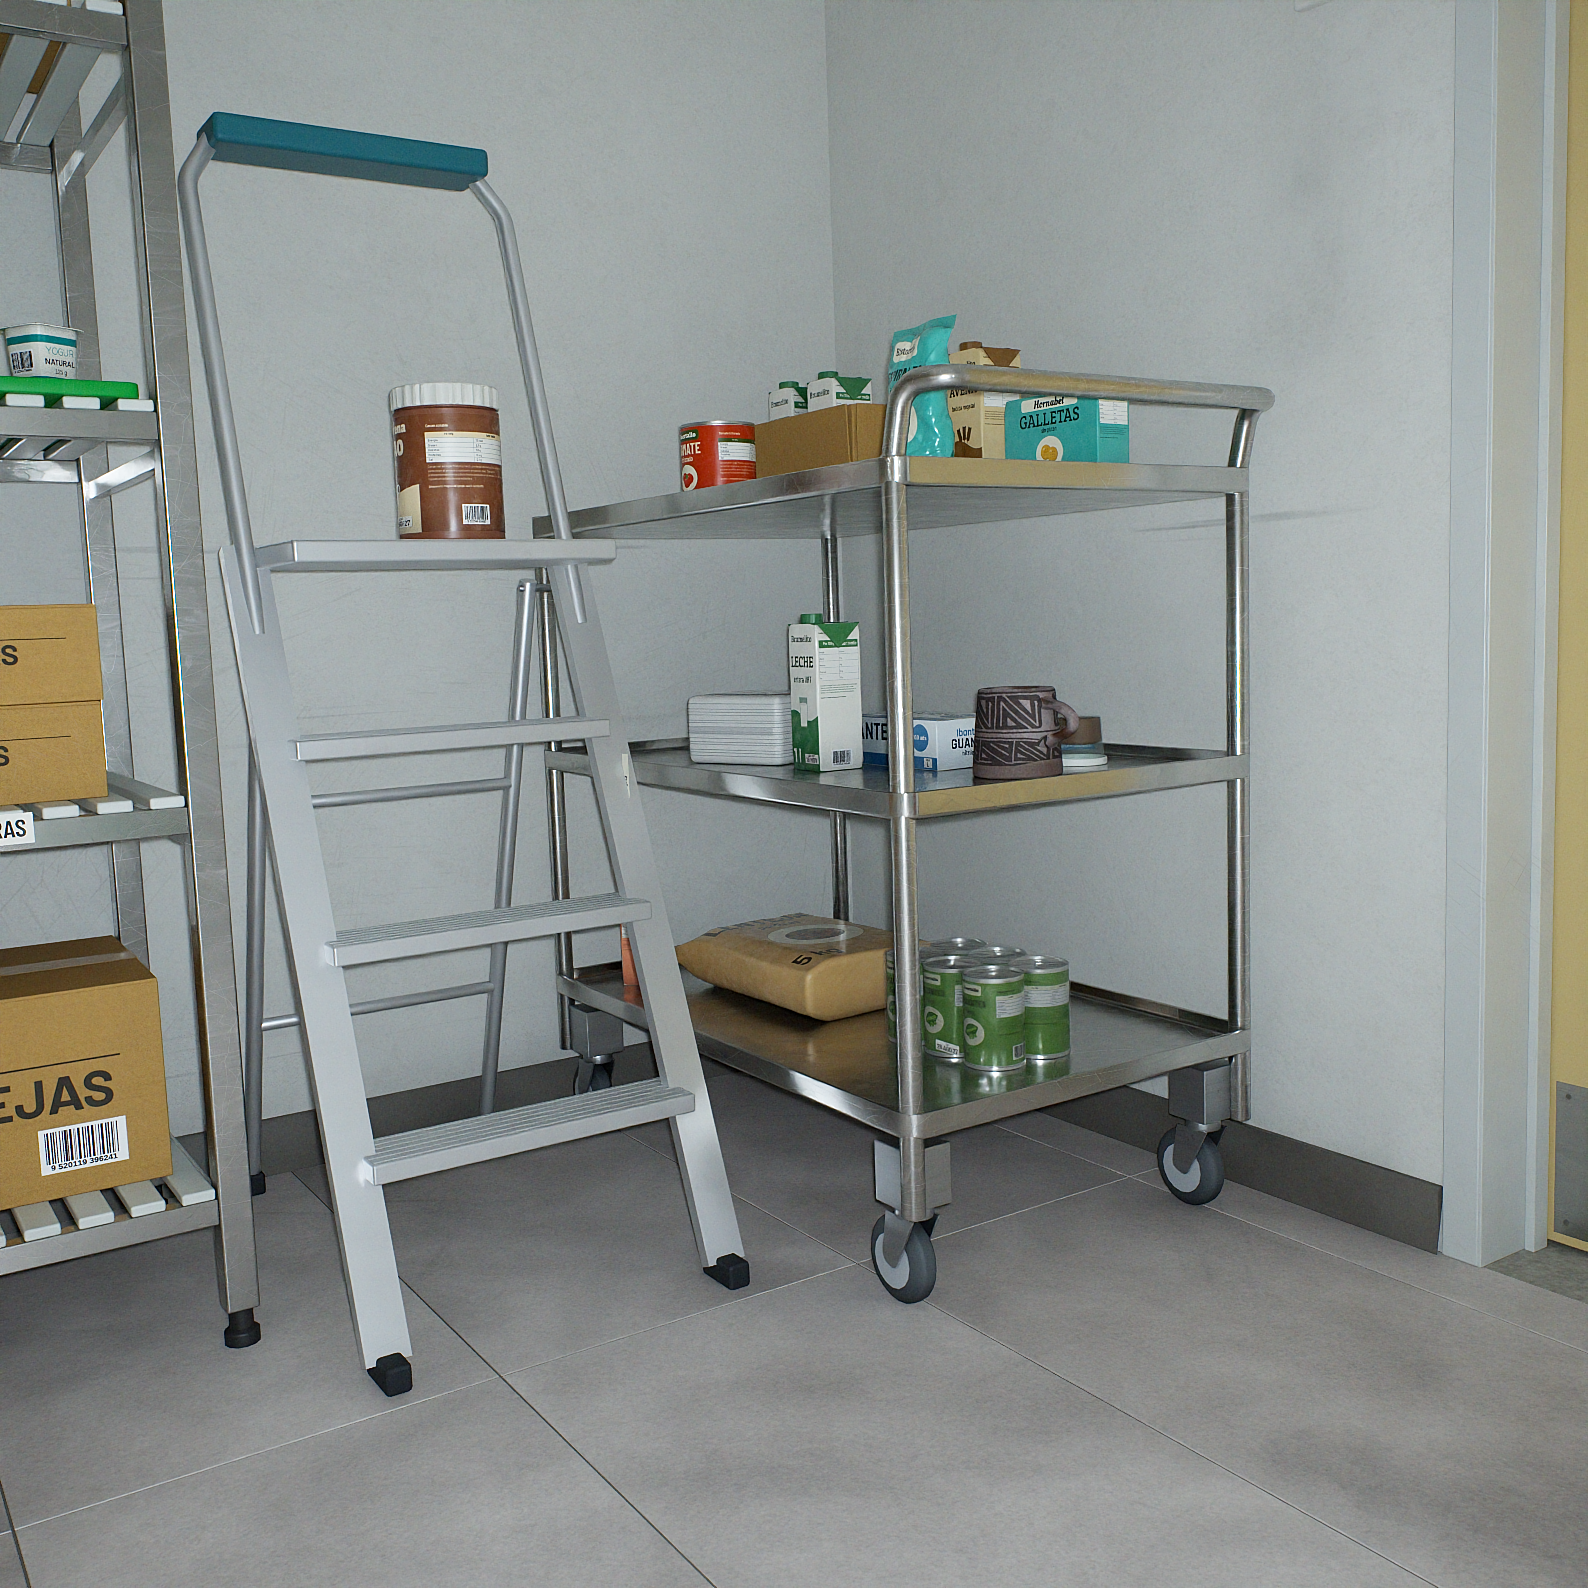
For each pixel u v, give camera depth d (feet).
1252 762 6.475
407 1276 6.035
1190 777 5.958
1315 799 6.226
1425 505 5.702
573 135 7.712
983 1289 5.740
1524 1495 4.312
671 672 8.235
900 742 5.204
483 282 7.510
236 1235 5.438
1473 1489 4.349
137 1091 5.460
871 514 6.522
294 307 7.028
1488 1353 5.124
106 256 6.585
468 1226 6.518
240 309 6.900
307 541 5.392
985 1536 4.209
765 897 8.667
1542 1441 4.582
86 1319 5.752
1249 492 6.364
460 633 7.573
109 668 6.492
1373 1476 4.431
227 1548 4.276
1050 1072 5.966
